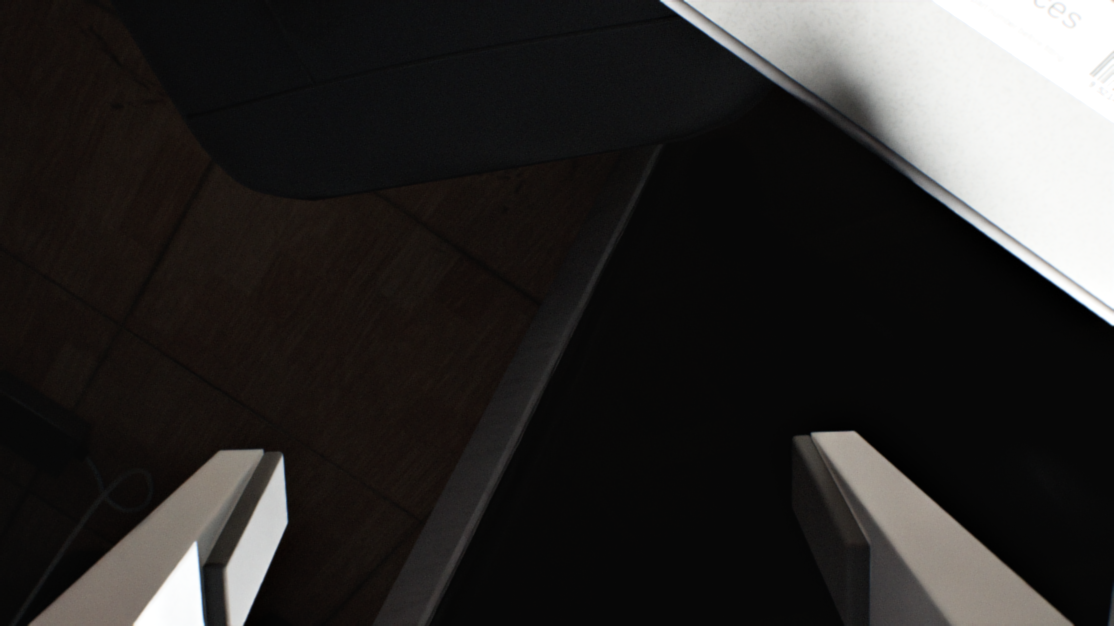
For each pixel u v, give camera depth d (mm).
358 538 1984
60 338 1919
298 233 1677
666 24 839
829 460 161
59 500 2143
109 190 1727
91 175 1721
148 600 123
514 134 921
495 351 1695
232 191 1668
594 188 1511
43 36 1614
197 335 1834
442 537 982
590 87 878
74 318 1886
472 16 865
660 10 834
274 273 1727
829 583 151
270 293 1750
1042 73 413
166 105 1620
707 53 848
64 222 1784
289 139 975
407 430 1823
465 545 970
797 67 464
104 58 1607
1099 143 449
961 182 471
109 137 1676
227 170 1027
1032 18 403
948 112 457
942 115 459
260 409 1884
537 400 1056
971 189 471
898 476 153
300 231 1674
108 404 1973
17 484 2151
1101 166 453
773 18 456
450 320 1687
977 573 124
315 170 992
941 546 131
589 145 921
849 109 467
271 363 1824
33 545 2236
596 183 1507
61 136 1698
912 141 467
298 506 1982
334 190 1012
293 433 1893
